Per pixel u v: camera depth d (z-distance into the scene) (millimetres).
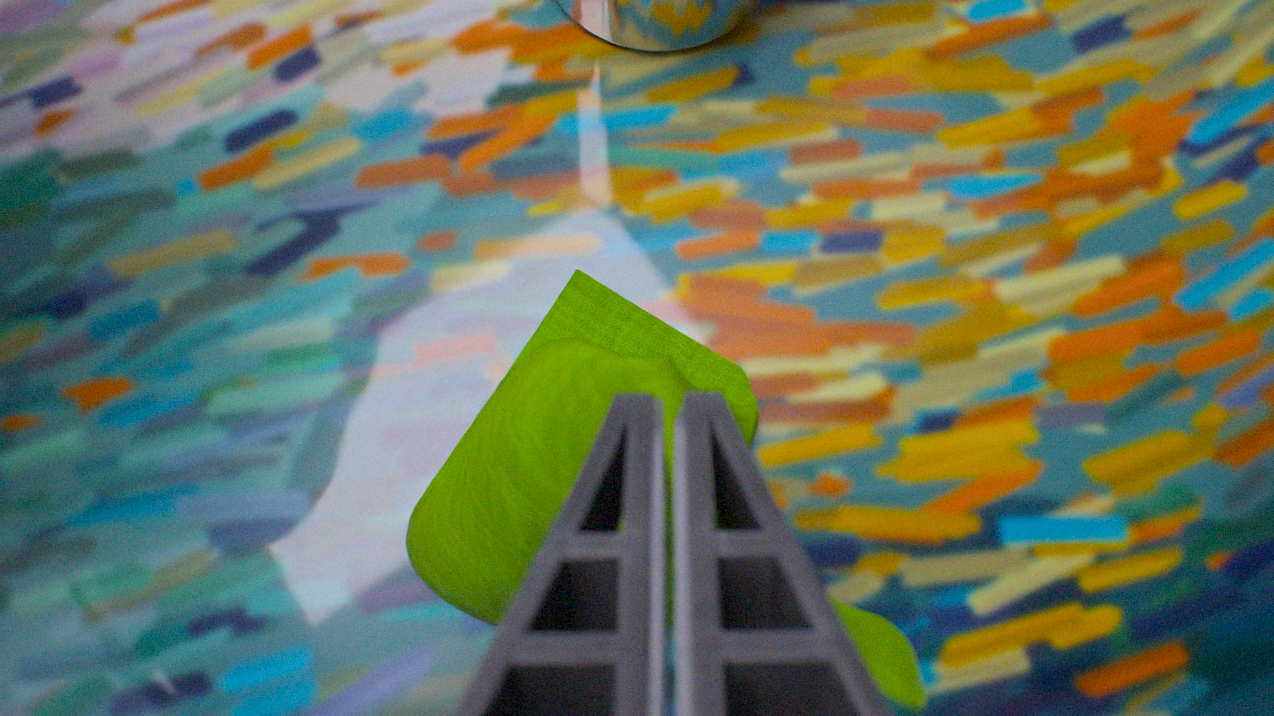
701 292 409
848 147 421
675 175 418
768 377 403
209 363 401
